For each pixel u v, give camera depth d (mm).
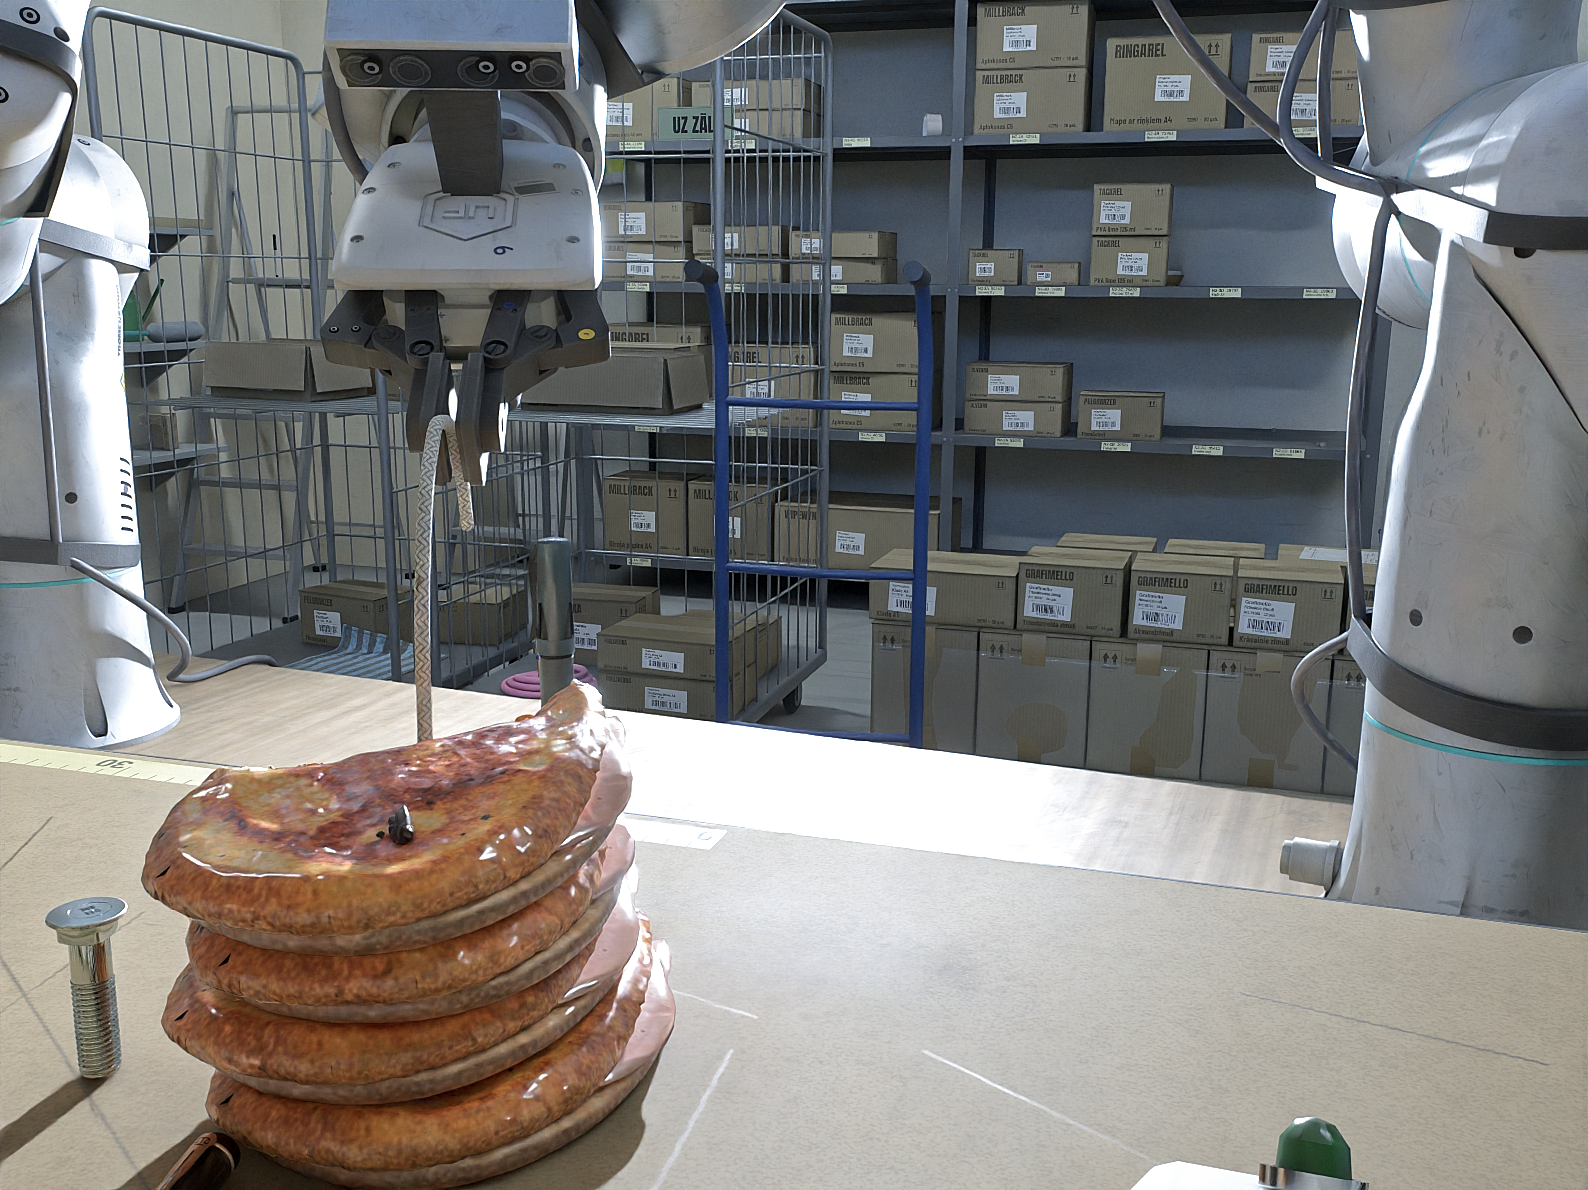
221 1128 419
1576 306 624
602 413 3435
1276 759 2943
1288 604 2900
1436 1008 493
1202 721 2972
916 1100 435
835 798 971
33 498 1015
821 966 518
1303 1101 437
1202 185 5073
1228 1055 462
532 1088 403
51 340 1015
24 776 706
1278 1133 421
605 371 3354
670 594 5373
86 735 1049
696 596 5344
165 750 1059
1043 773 1023
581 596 3753
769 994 497
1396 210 709
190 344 4741
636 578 5649
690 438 5812
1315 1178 150
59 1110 428
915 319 4889
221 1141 392
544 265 570
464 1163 390
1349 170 754
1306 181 4976
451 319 584
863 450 5614
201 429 5047
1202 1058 460
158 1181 395
